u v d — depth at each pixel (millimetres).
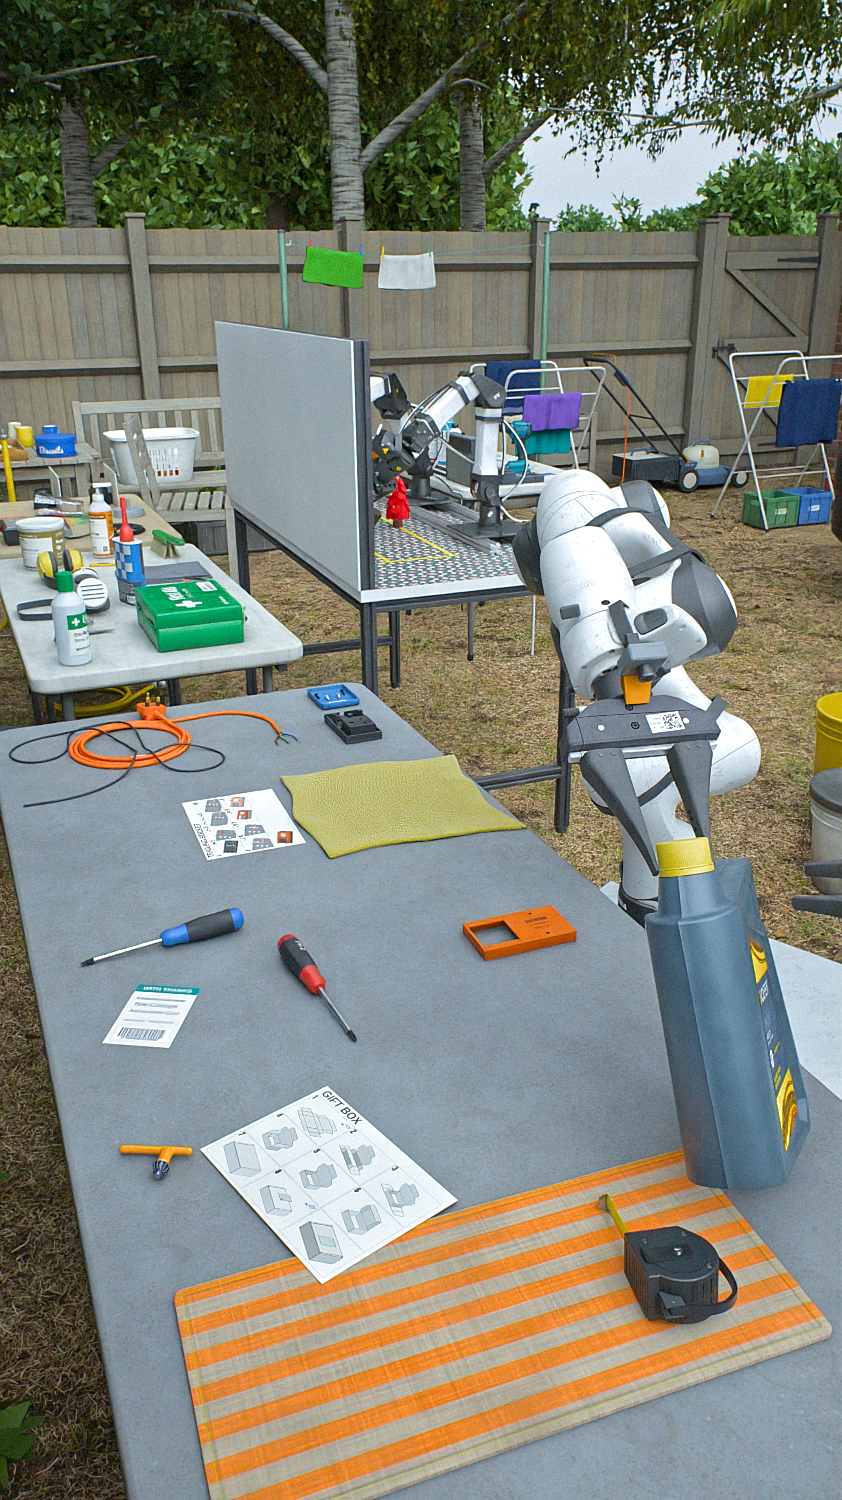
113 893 1572
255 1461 815
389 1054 1240
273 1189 1055
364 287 7806
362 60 11345
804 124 10935
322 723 2165
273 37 9770
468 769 3827
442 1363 885
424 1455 818
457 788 1868
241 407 3720
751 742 1535
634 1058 1231
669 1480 804
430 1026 1286
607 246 8385
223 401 3952
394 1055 1239
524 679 4677
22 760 2011
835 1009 1587
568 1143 1111
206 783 1912
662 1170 1072
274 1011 1315
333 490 2926
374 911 1520
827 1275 965
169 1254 991
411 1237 1000
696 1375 875
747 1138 940
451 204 35390
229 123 9857
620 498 1525
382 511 3835
